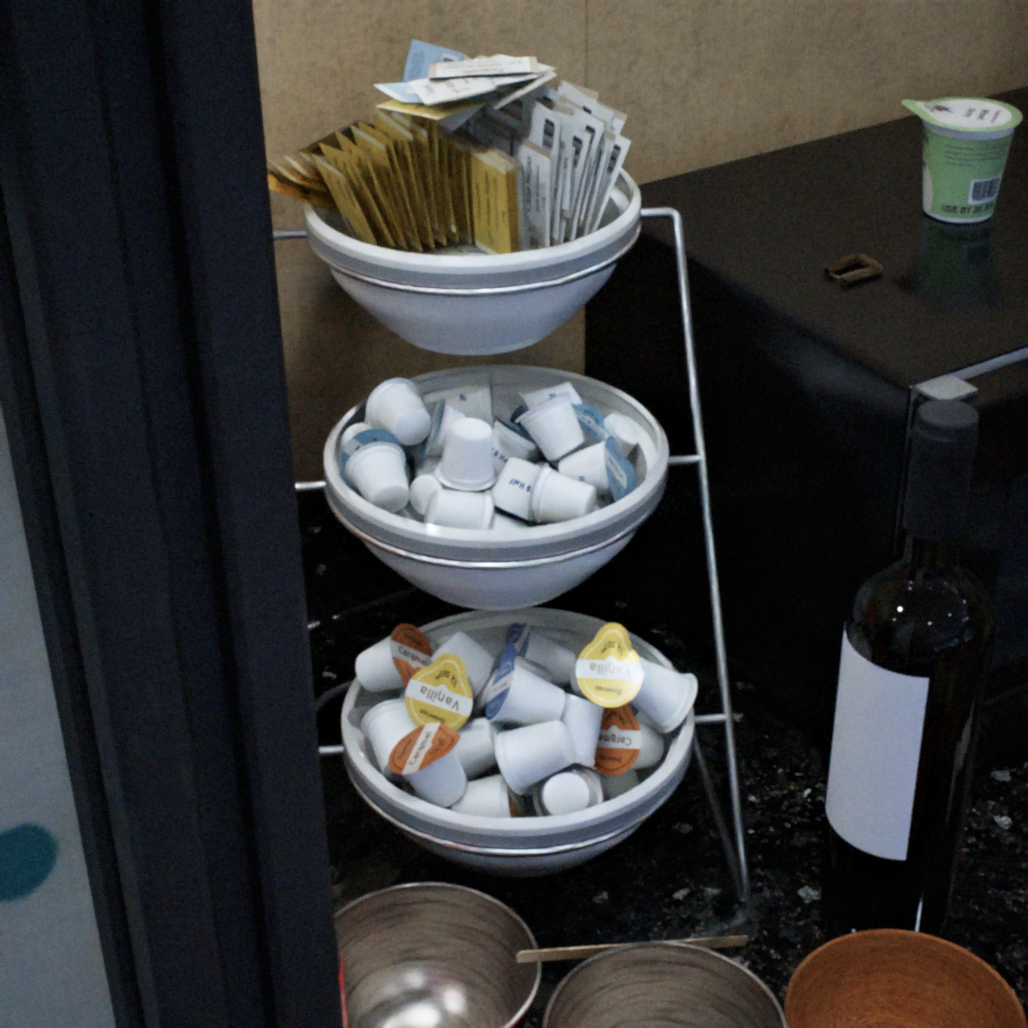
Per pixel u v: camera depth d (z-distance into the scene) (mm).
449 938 969
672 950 923
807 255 1127
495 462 1050
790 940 1026
